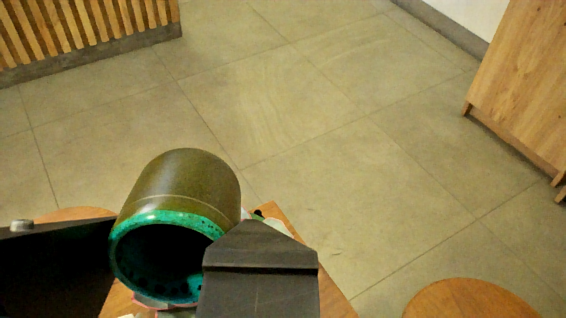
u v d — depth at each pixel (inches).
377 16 90.79
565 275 52.50
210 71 76.50
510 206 59.16
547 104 56.67
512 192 60.80
